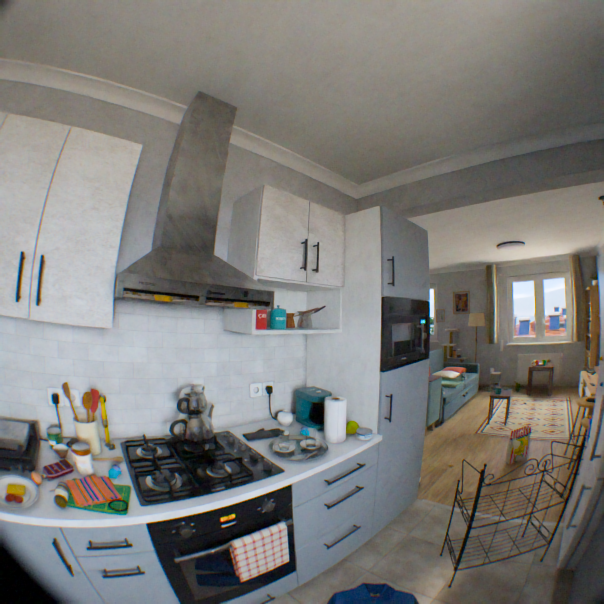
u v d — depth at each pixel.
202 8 0.674
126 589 0.303
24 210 0.526
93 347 0.906
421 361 1.743
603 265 1.087
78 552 0.266
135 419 0.986
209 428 1.037
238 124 1.468
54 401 0.690
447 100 1.217
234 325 1.332
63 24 0.451
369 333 1.501
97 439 0.724
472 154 1.654
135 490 0.582
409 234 1.758
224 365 1.388
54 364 0.747
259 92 1.216
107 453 0.740
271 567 0.676
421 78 1.092
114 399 0.933
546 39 0.668
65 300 0.642
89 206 0.723
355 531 1.135
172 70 0.967
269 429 1.378
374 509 1.270
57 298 0.619
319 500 0.996
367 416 1.424
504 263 5.222
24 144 0.495
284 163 1.823
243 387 1.451
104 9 0.501
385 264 1.513
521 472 1.801
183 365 1.222
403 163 1.909
